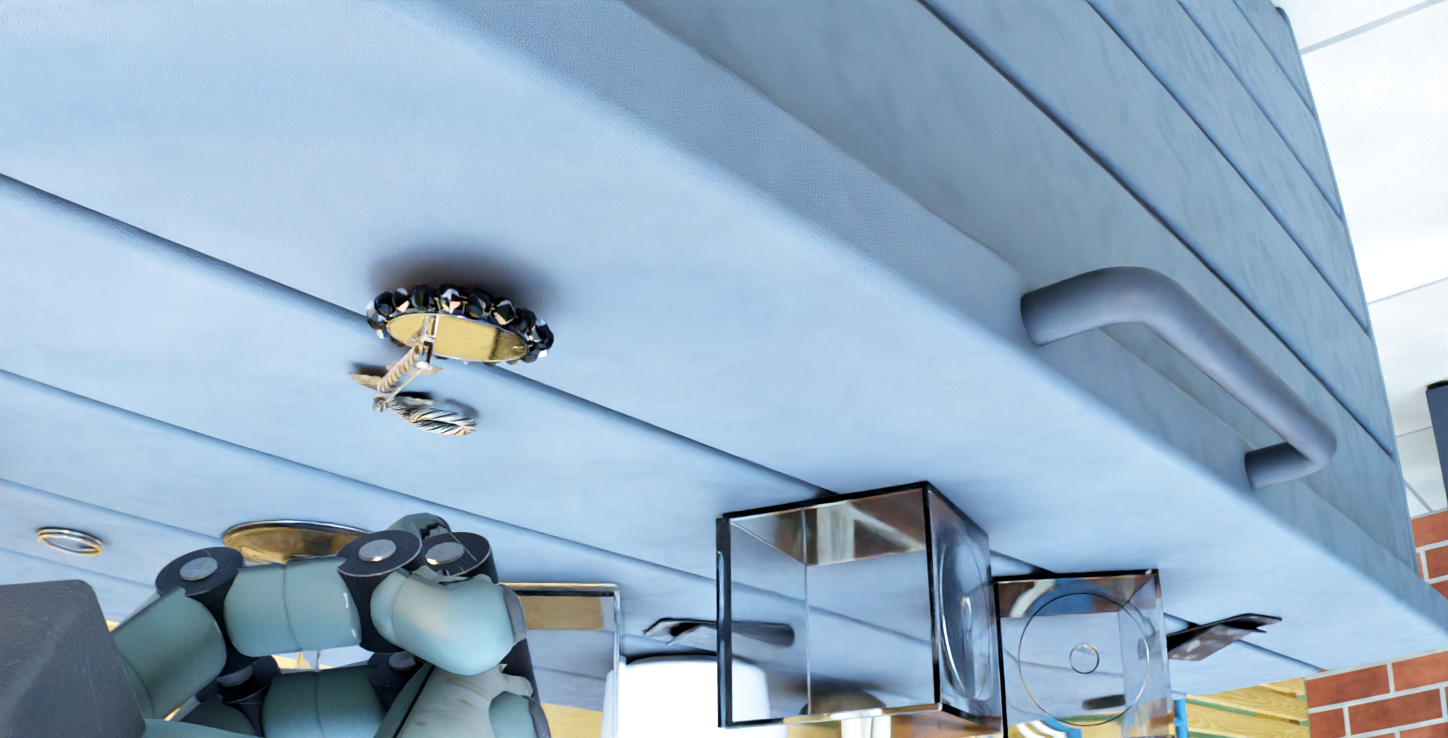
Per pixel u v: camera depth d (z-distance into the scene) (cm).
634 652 68.4
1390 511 77.0
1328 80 109.5
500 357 29.3
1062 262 42.0
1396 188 126.8
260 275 28.5
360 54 20.4
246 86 21.1
